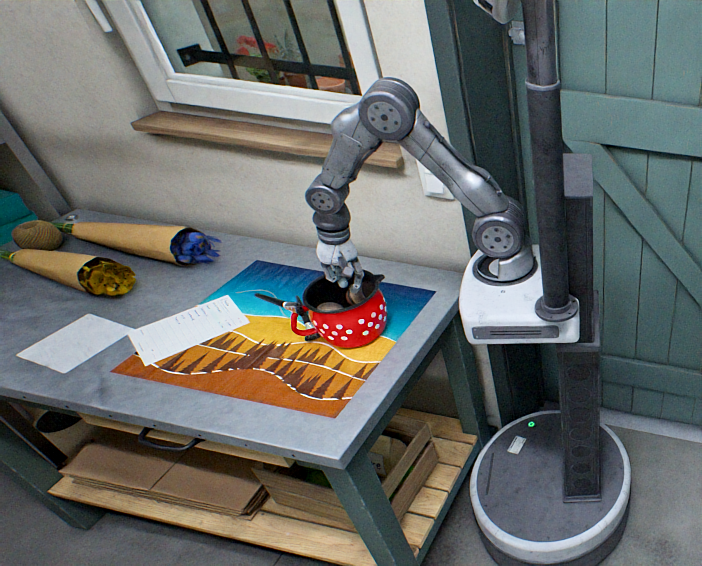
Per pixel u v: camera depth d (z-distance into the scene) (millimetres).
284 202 1502
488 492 1664
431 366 1841
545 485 1695
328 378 1191
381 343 1282
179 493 1564
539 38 762
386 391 1173
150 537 1741
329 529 1571
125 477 1593
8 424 1601
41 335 1243
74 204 1676
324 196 1018
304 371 1202
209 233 1590
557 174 896
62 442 1842
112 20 1319
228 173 1476
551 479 1712
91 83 1376
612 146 1498
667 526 1866
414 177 1365
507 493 1667
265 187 1481
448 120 1231
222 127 1401
